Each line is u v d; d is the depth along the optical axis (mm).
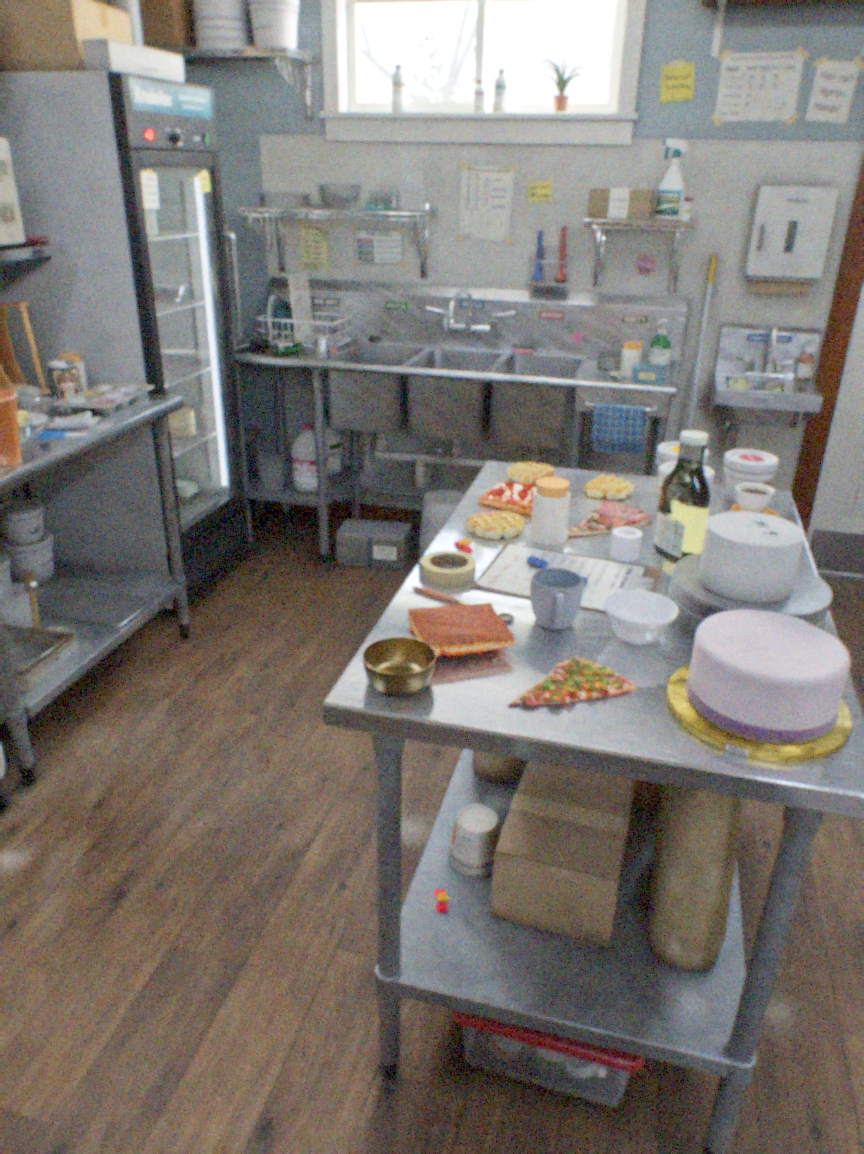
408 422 3494
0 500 3187
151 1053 1715
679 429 3724
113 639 2722
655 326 3531
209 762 2550
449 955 1601
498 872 1630
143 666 3028
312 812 2361
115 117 2609
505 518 1864
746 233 3349
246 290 3971
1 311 2799
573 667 1330
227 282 3324
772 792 1113
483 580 1612
